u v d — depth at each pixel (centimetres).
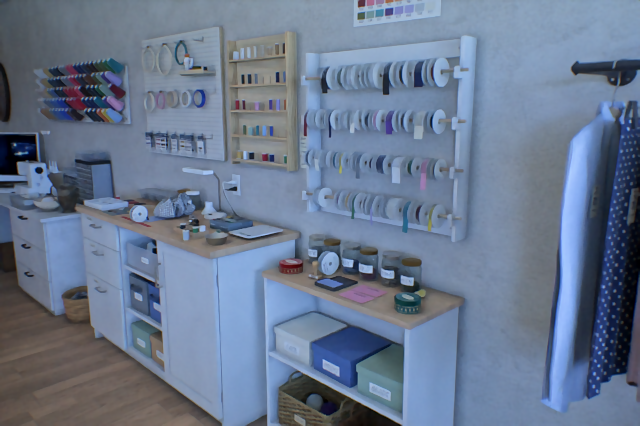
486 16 179.8
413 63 194.3
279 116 262.2
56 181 510.6
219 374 242.1
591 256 129.7
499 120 181.4
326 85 219.2
